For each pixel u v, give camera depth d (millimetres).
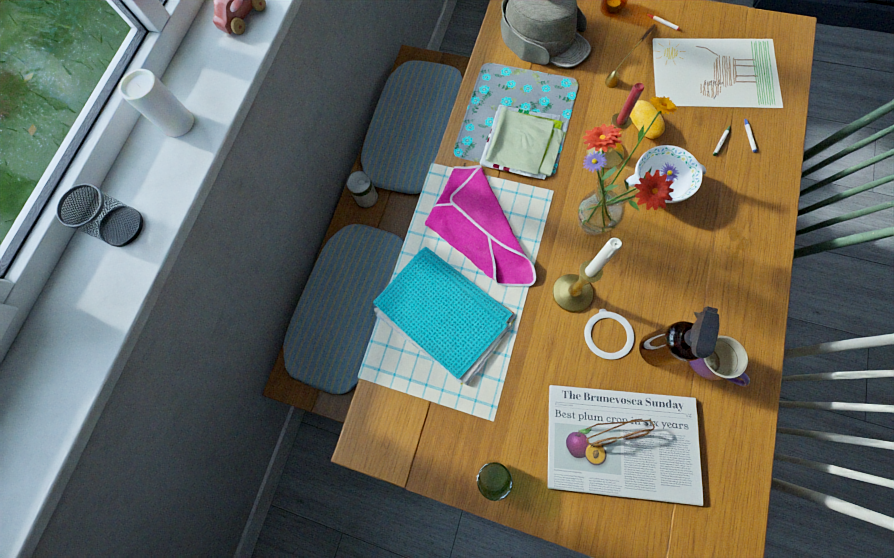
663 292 959
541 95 1129
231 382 1165
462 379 925
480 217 1039
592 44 1163
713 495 839
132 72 793
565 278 975
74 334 779
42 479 711
